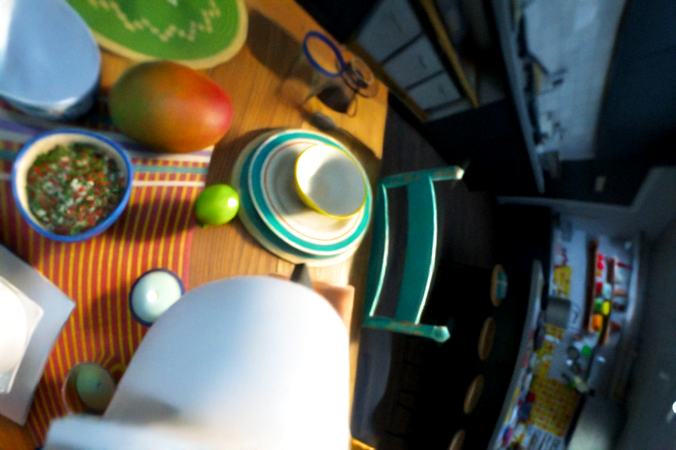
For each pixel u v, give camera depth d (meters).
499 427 1.539
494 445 1.591
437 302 1.975
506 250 2.486
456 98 0.528
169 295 0.211
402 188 1.183
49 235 0.068
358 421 1.841
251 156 0.197
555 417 2.962
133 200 0.137
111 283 0.174
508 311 1.542
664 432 0.784
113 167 0.081
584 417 2.201
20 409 0.113
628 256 1.258
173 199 0.173
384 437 2.204
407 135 0.941
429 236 0.399
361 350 1.566
